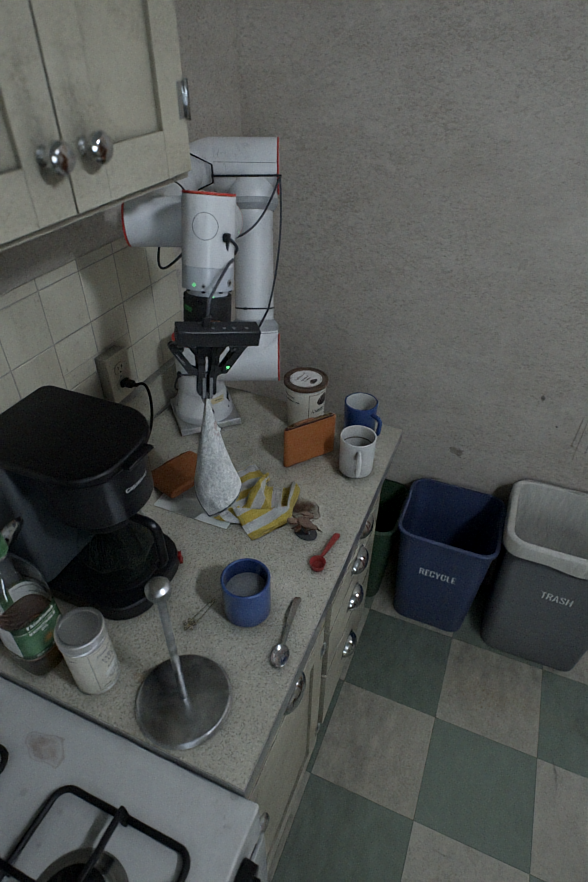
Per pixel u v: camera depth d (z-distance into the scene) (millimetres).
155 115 716
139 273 1250
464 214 1411
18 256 942
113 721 810
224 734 796
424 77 1276
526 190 1325
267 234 1220
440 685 1798
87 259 1089
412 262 1535
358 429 1242
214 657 891
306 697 1250
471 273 1489
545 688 1791
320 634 1171
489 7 1160
